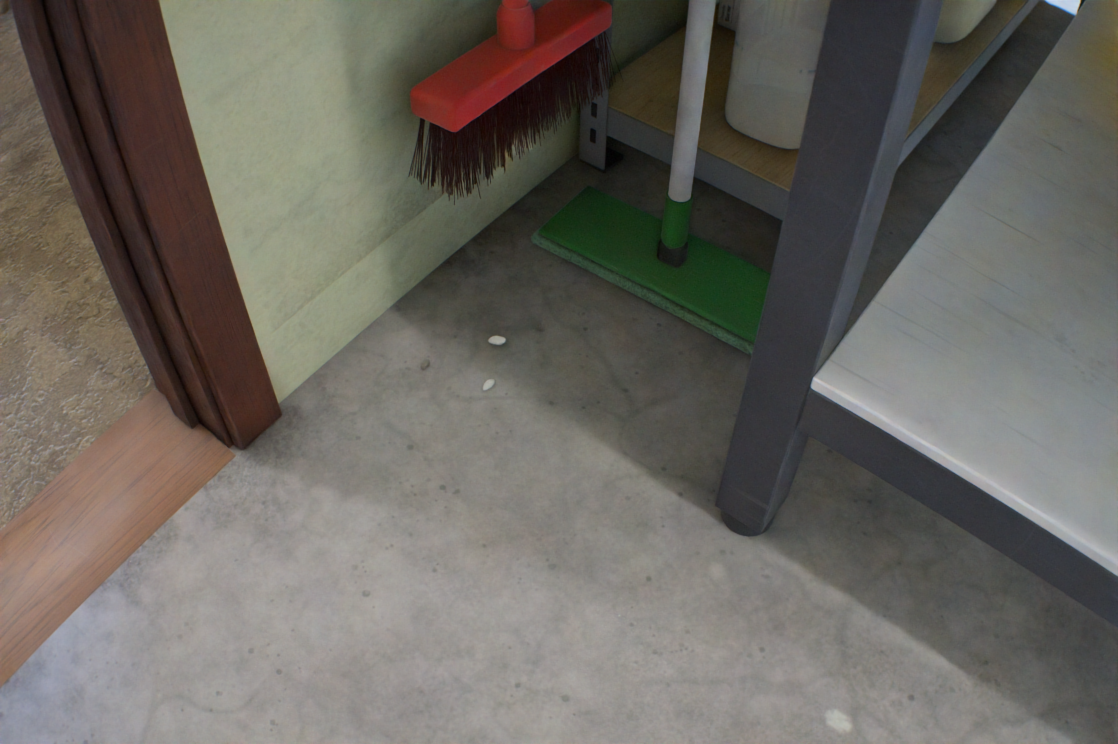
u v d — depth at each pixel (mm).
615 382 990
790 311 661
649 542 891
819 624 848
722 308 1022
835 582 871
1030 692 811
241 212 783
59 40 566
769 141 1043
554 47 846
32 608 829
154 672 811
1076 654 830
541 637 839
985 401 685
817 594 864
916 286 746
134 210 684
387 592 860
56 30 559
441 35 861
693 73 849
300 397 976
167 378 876
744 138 1058
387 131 880
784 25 920
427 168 864
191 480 915
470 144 859
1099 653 830
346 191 881
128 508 890
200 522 895
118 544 874
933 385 691
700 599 860
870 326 721
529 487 921
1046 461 656
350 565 873
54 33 564
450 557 880
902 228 1131
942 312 732
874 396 684
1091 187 834
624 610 854
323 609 849
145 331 824
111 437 940
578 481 925
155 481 907
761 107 1014
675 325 1034
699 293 1033
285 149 784
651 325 1033
